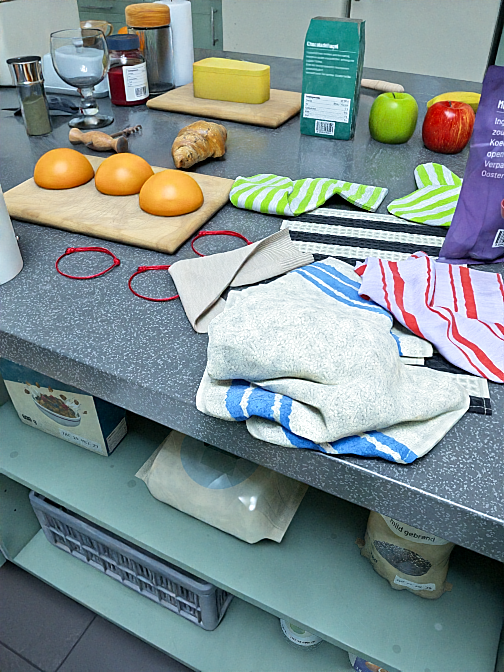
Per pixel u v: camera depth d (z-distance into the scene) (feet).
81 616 3.776
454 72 7.222
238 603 3.324
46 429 2.871
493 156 1.567
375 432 1.185
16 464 2.731
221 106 3.043
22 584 3.950
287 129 2.893
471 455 1.192
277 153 2.613
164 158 2.558
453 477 1.146
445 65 7.224
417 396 1.238
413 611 2.165
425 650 2.046
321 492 2.616
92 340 1.499
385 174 2.421
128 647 3.617
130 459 2.765
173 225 1.916
